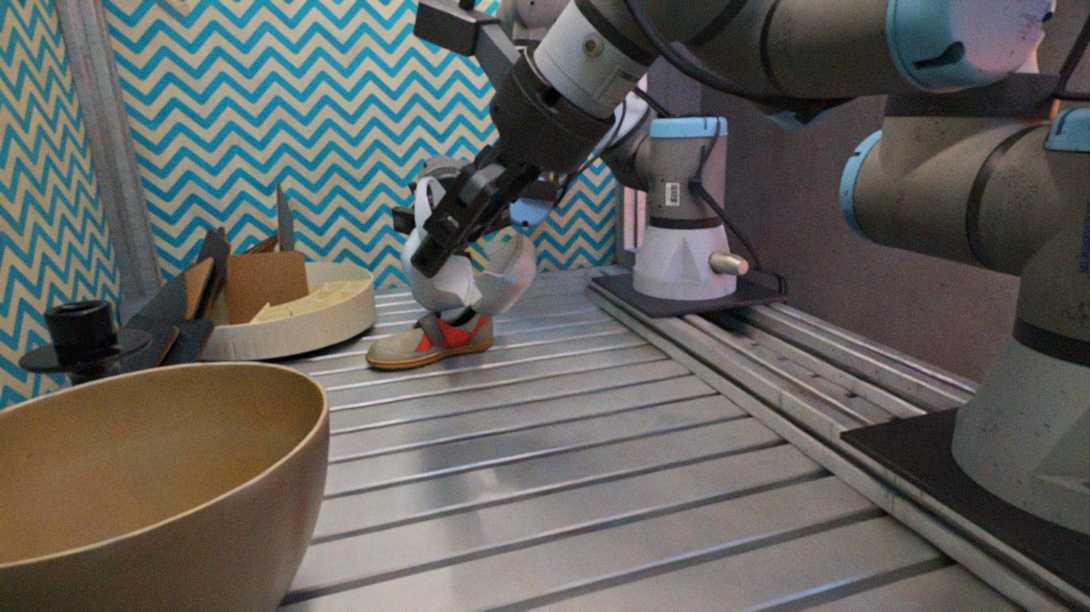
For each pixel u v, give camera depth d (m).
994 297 1.094
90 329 0.385
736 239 1.853
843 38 0.280
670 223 0.721
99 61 0.776
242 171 0.891
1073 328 0.312
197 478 0.374
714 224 0.722
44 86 0.698
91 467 0.349
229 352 0.668
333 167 0.926
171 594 0.231
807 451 0.470
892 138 0.413
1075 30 0.929
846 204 0.459
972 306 1.137
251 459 0.375
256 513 0.250
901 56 0.256
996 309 1.093
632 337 0.737
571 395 0.597
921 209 0.393
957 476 0.359
